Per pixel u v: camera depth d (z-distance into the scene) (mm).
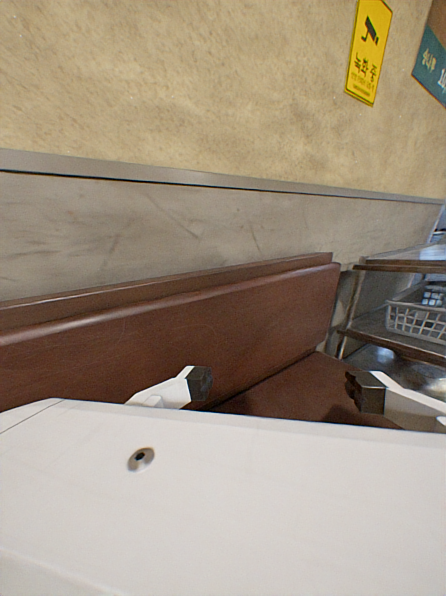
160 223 302
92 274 281
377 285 901
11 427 59
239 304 345
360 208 575
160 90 243
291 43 300
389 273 921
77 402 72
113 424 57
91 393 262
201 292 300
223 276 345
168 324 283
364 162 505
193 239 341
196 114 273
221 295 314
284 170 386
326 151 423
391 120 495
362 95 412
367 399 78
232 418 56
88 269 276
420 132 587
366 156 500
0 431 58
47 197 226
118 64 216
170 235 317
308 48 317
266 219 408
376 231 685
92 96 215
